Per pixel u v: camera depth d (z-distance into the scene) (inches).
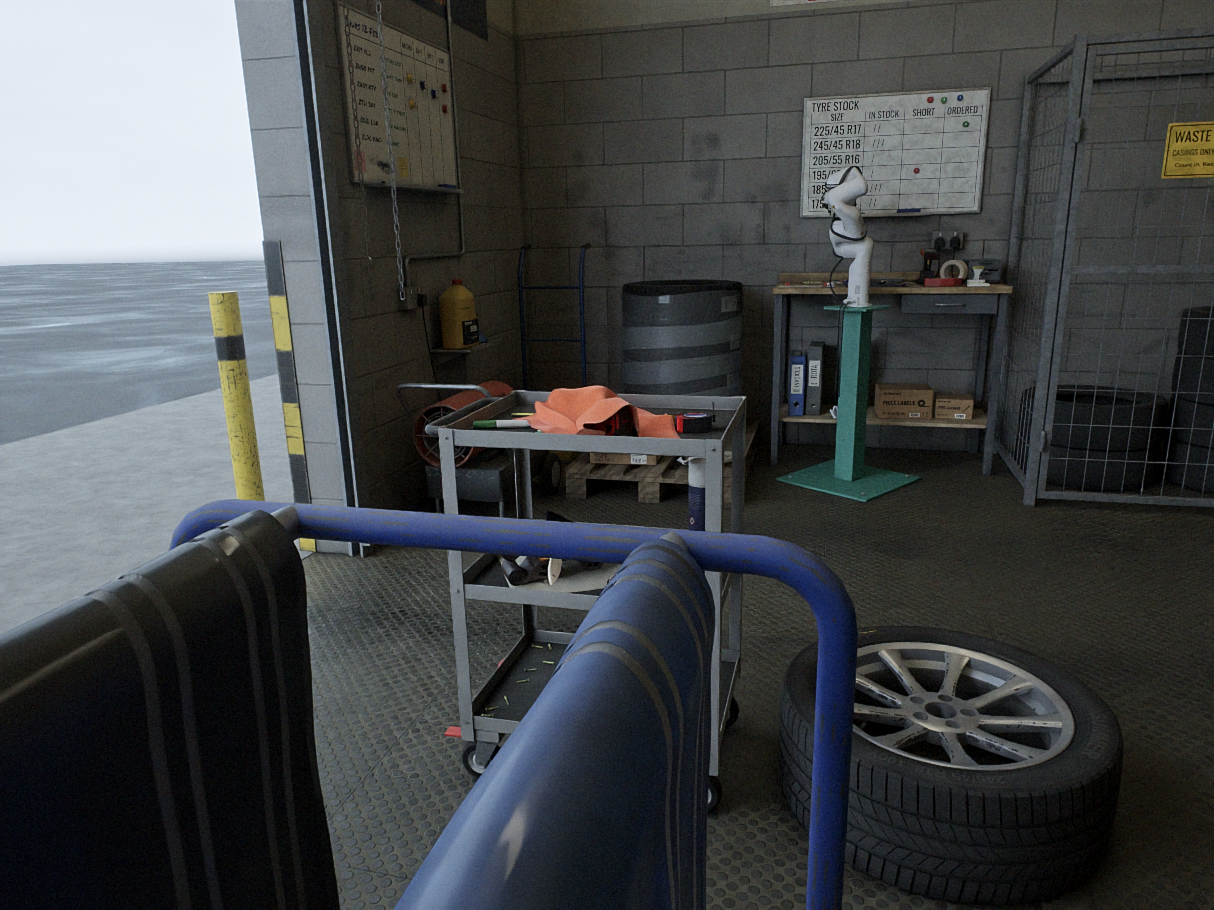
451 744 80.43
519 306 182.77
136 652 17.28
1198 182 158.05
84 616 16.76
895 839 60.25
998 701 71.50
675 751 15.06
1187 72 153.08
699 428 67.15
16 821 14.61
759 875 63.23
